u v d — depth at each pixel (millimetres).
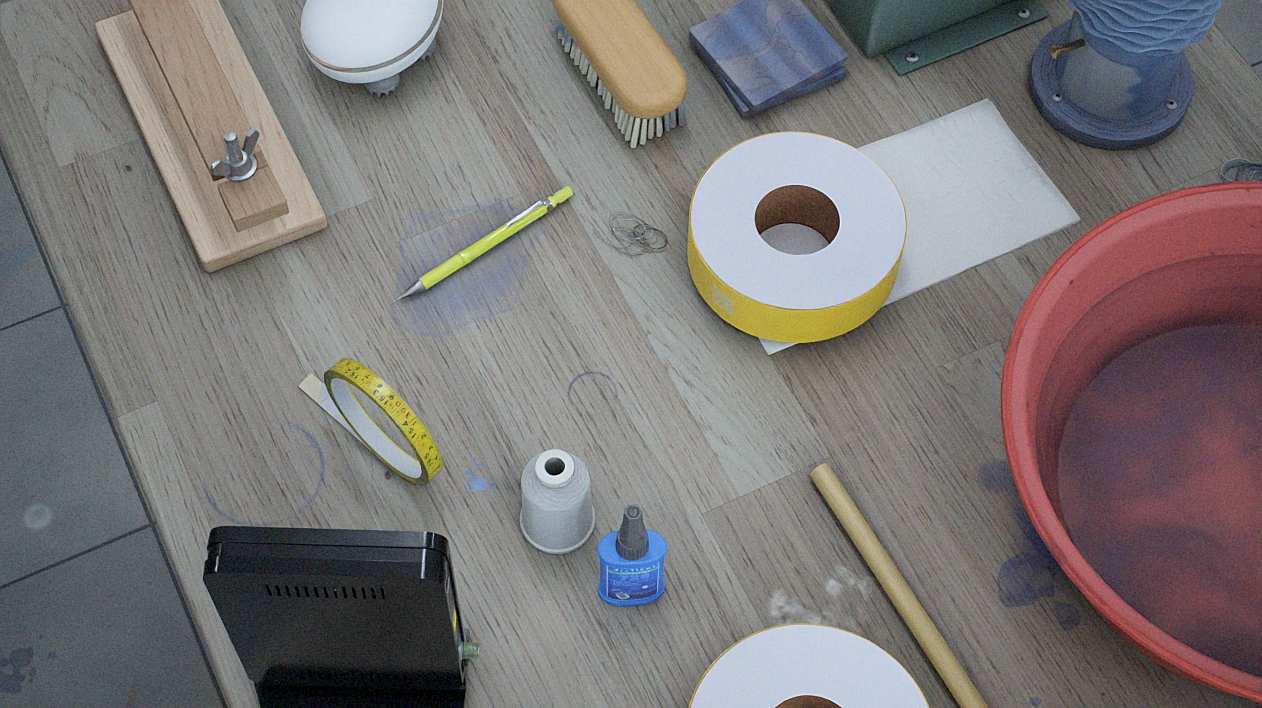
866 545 1139
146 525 2032
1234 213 1152
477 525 1158
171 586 1996
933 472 1179
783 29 1330
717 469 1179
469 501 1166
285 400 1201
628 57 1277
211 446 1184
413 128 1308
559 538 1134
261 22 1353
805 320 1189
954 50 1341
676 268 1252
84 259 1253
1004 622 1129
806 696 1062
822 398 1204
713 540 1155
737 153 1239
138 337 1223
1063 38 1335
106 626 1973
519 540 1154
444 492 1169
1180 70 1321
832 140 1246
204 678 1946
